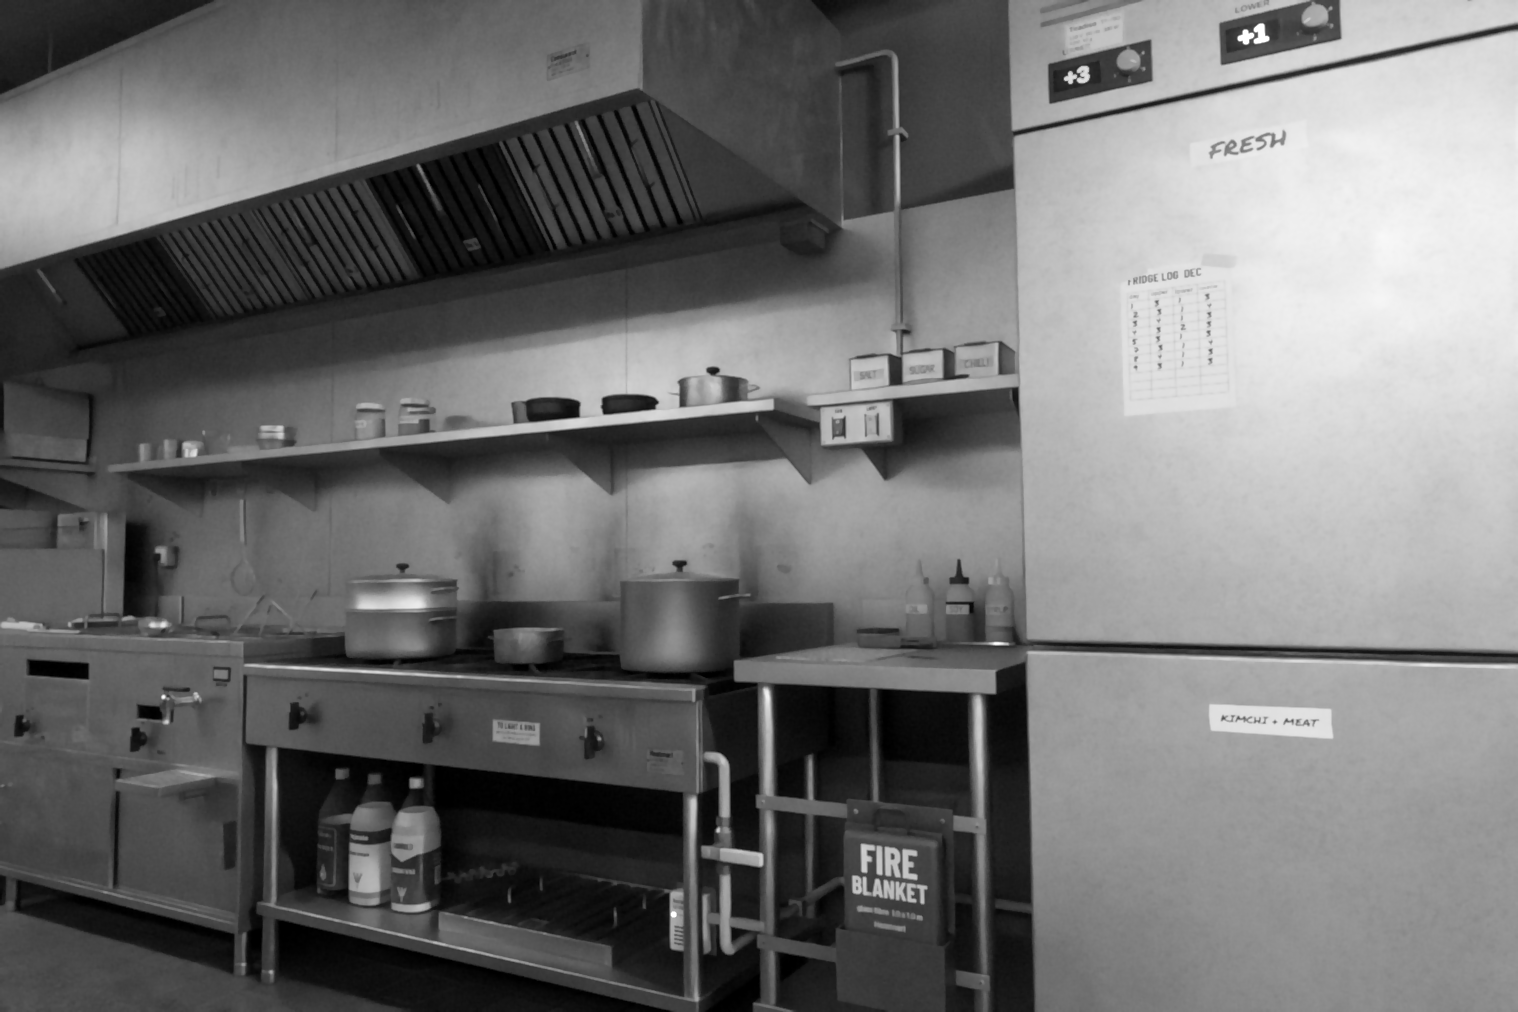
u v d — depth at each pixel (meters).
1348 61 1.399
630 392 2.865
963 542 2.387
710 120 2.032
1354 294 1.374
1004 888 2.305
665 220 2.701
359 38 2.187
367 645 2.650
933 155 2.471
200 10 2.458
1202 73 1.481
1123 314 1.515
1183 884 1.440
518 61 1.966
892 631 2.390
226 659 2.686
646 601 2.244
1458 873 1.289
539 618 2.926
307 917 2.521
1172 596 1.465
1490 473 1.293
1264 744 1.400
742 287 2.707
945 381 2.114
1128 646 1.547
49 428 3.992
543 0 1.943
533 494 3.015
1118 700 1.493
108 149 2.626
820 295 2.596
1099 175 1.542
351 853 2.592
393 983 2.598
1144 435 1.493
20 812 3.134
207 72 2.440
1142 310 1.502
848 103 2.586
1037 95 1.595
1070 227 1.559
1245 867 1.404
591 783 2.866
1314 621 1.378
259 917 2.665
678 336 2.797
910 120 2.503
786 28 2.339
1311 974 1.360
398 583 2.659
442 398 3.210
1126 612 1.494
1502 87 1.307
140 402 3.983
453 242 3.009
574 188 2.741
